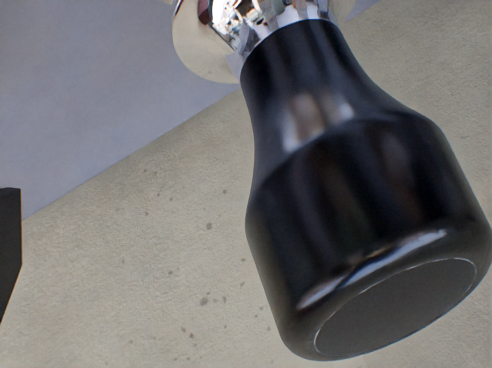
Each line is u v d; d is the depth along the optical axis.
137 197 0.291
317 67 0.160
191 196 0.282
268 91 0.162
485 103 0.254
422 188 0.139
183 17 0.175
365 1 0.254
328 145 0.143
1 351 0.291
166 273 0.276
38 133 0.249
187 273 0.273
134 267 0.282
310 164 0.143
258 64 0.166
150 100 0.255
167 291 0.274
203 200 0.280
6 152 0.250
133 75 0.243
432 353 0.235
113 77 0.241
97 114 0.251
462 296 0.158
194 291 0.270
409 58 0.268
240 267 0.267
